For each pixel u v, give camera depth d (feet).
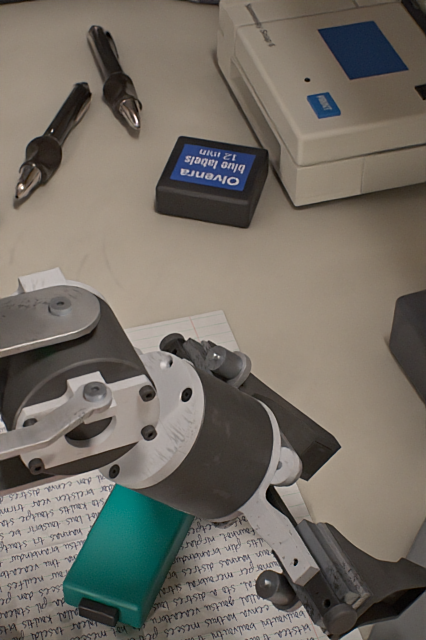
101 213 2.928
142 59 3.362
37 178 2.944
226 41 3.192
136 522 2.243
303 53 3.015
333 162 2.866
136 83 3.286
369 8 3.156
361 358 2.619
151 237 2.872
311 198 2.922
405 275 2.793
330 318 2.698
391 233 2.890
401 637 2.089
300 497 2.367
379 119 2.837
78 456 1.579
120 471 1.689
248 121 3.178
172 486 1.678
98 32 3.359
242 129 3.154
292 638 2.161
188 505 1.732
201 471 1.677
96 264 2.808
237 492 1.731
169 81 3.294
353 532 2.317
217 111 3.205
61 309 1.527
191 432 1.644
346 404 2.531
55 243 2.854
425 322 2.484
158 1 3.561
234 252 2.840
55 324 1.520
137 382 1.547
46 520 2.325
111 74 3.218
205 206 2.873
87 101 3.229
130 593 2.142
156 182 3.008
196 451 1.657
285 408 2.073
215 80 3.299
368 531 2.319
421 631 2.097
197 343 2.036
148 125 3.162
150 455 1.664
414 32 3.083
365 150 2.868
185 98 3.242
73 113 3.121
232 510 1.756
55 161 3.017
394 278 2.786
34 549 2.281
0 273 2.785
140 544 2.211
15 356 1.552
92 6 3.539
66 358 1.515
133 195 2.973
